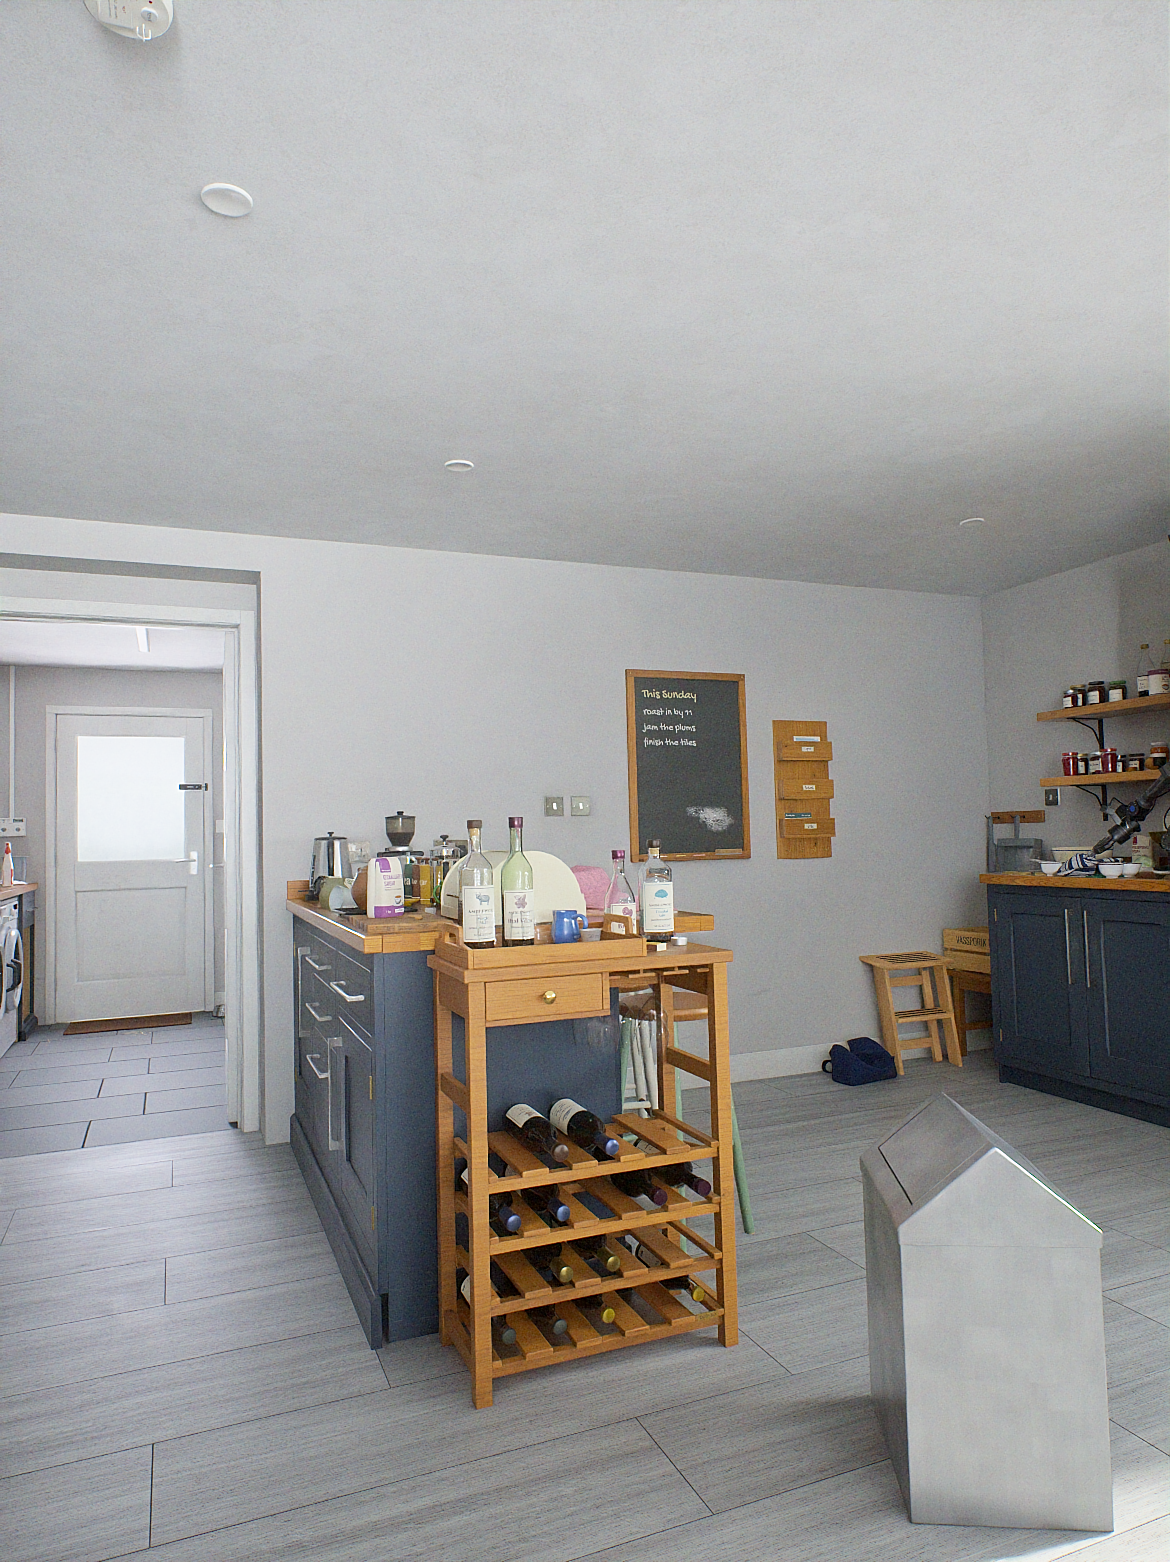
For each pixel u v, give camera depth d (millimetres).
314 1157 3233
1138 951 3741
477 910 2223
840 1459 1793
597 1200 2455
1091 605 4601
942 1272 1636
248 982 3955
